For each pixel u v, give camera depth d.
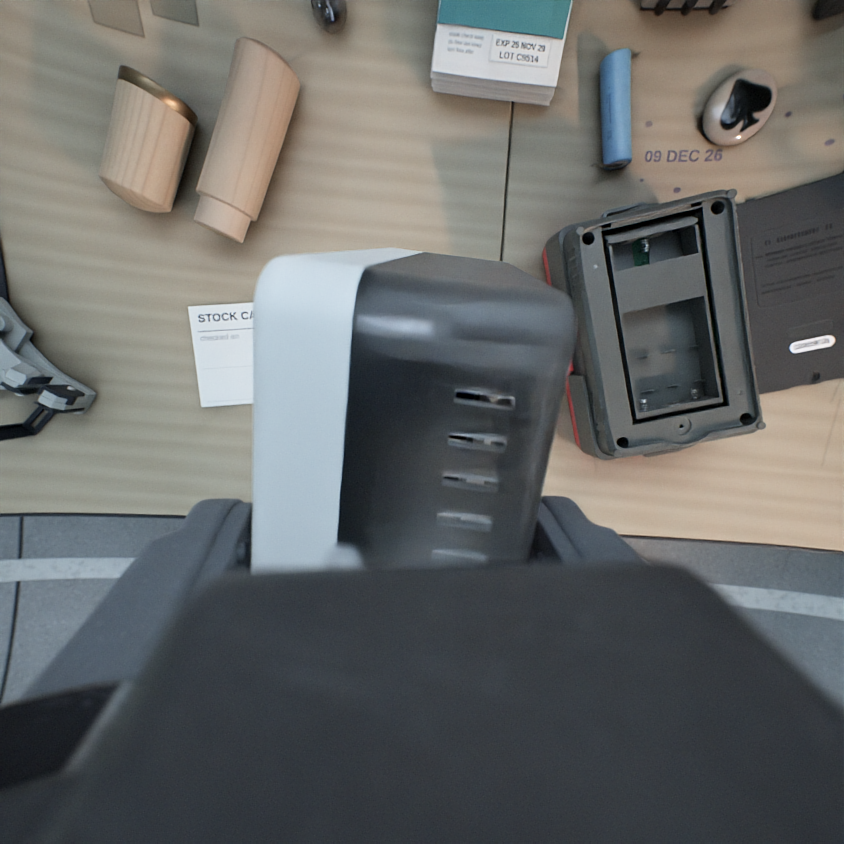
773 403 0.396
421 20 0.369
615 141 0.360
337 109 0.375
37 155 0.380
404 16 0.369
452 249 0.384
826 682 1.325
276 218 0.383
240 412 0.397
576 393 0.361
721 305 0.322
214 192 0.342
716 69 0.373
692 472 0.402
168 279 0.387
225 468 0.402
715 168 0.379
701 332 0.332
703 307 0.325
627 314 0.339
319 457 0.074
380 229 0.383
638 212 0.314
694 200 0.312
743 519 0.405
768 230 0.380
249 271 0.386
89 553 1.298
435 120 0.375
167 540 0.079
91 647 0.060
